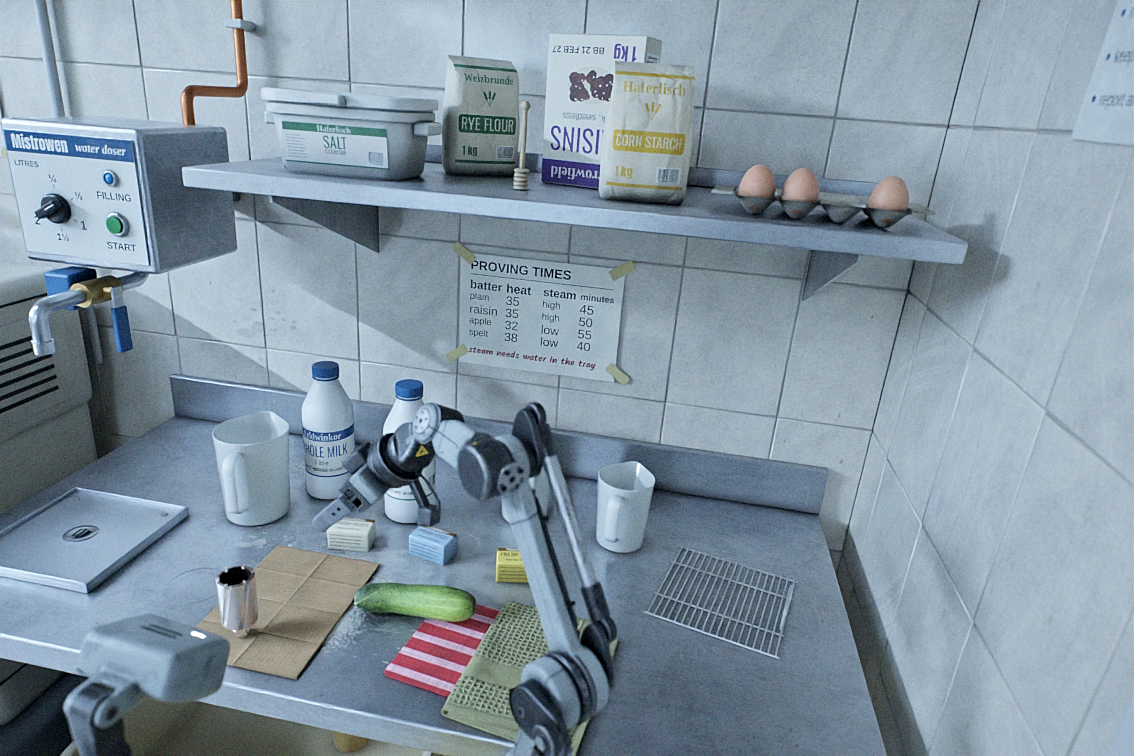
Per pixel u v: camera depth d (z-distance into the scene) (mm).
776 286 1211
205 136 1085
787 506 1321
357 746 1422
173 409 1536
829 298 1202
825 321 1216
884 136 1104
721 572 1129
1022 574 698
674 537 1213
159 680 533
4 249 1477
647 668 924
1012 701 686
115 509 1156
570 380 1340
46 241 1037
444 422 687
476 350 1348
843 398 1255
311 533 1150
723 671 928
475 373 1372
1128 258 597
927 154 1101
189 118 1108
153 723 1389
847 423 1269
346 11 1190
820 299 1205
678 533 1225
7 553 1034
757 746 821
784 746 824
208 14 1234
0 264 1368
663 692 887
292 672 870
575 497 1313
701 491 1344
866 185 1121
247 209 1345
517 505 640
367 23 1190
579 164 1021
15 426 1305
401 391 1128
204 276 1411
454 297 1327
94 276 1074
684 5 1094
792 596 1085
